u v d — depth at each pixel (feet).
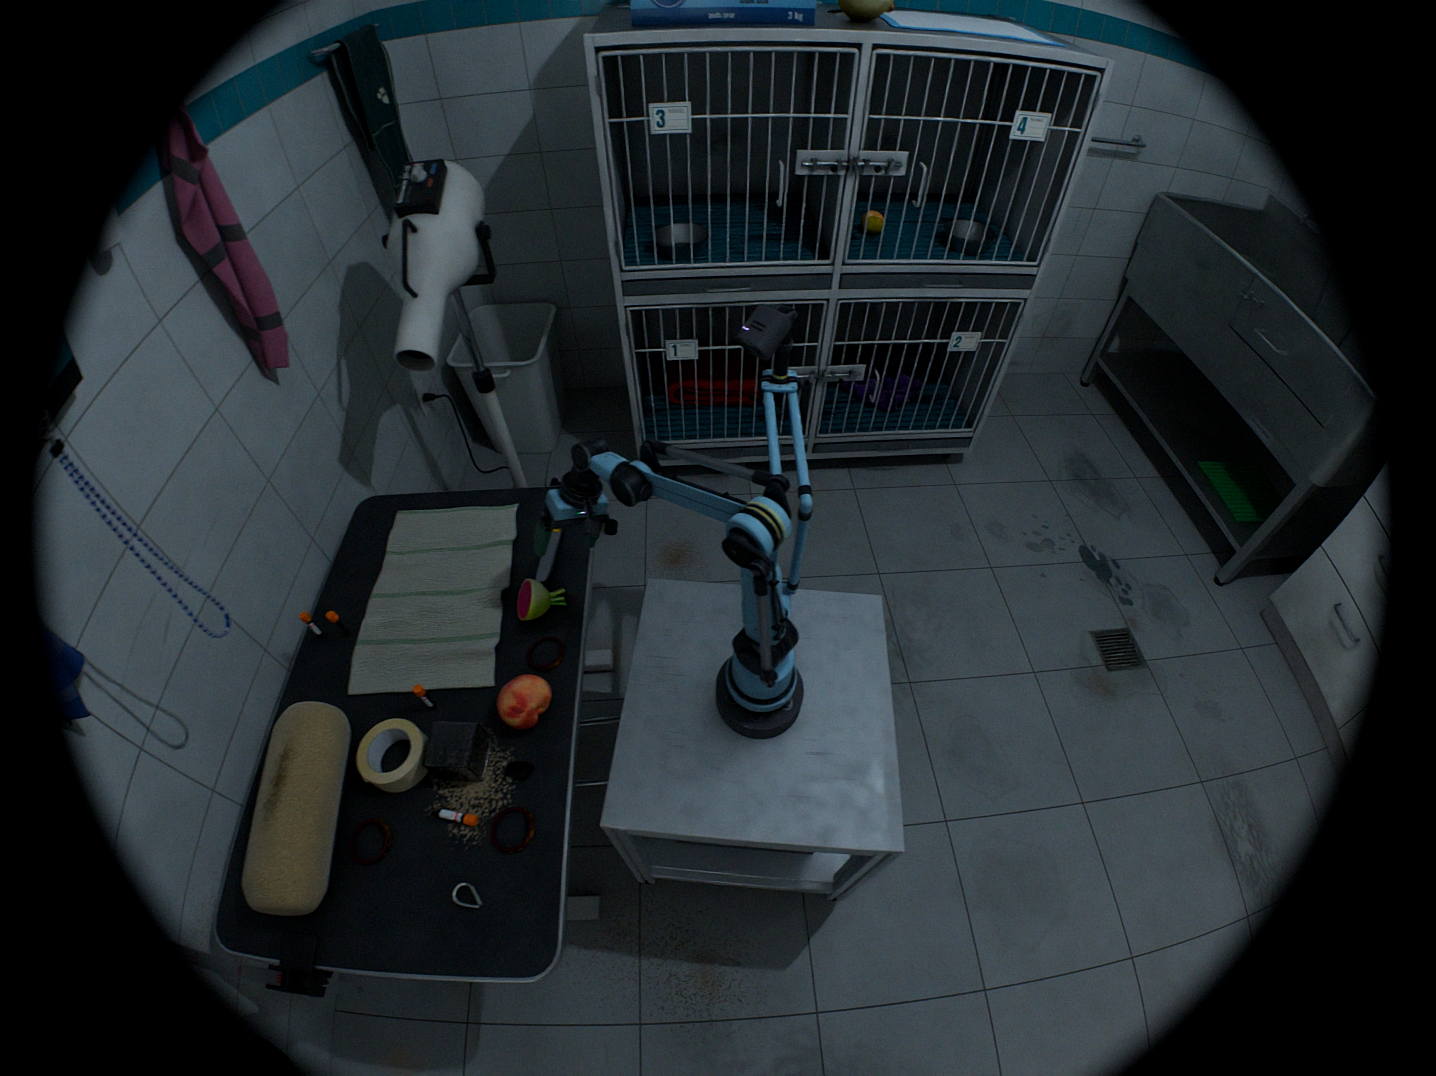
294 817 2.680
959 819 4.897
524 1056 3.818
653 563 6.695
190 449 3.188
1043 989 4.016
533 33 5.380
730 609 3.957
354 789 3.153
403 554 4.216
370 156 5.264
